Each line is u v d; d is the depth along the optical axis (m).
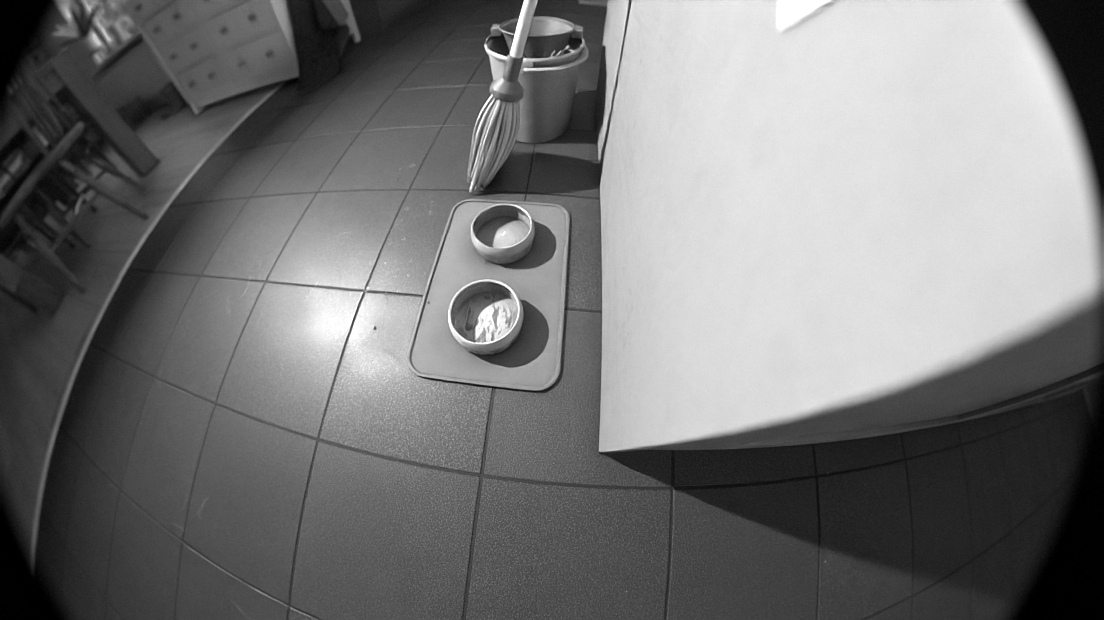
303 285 0.596
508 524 0.402
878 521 0.350
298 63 1.052
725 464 0.434
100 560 0.239
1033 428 0.340
